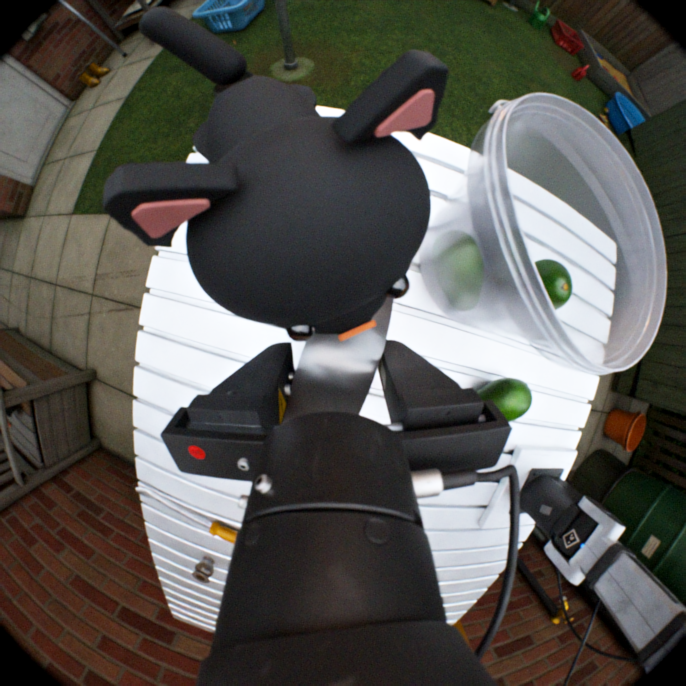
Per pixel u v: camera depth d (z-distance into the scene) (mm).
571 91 955
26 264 918
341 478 61
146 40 760
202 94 907
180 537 329
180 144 940
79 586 310
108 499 777
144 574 535
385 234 77
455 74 948
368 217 71
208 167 53
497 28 877
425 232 95
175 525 321
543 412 326
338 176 65
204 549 328
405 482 70
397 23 882
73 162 874
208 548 334
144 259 994
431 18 873
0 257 868
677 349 679
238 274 76
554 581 736
